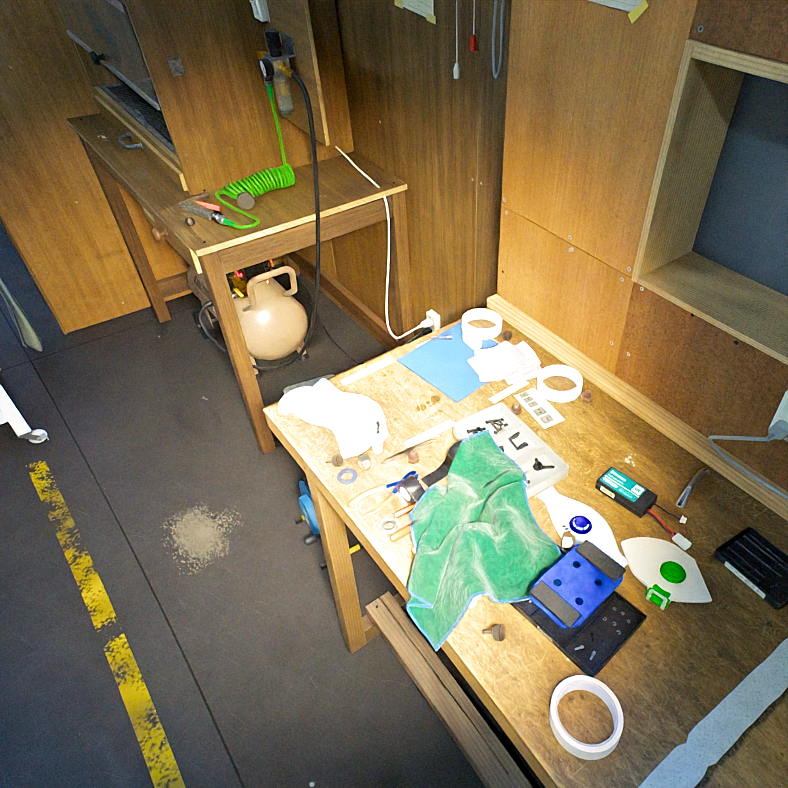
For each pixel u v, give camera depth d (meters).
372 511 1.169
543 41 1.191
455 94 1.677
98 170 2.402
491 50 1.516
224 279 1.838
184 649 1.799
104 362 2.650
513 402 1.381
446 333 1.546
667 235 1.210
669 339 1.238
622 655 0.990
